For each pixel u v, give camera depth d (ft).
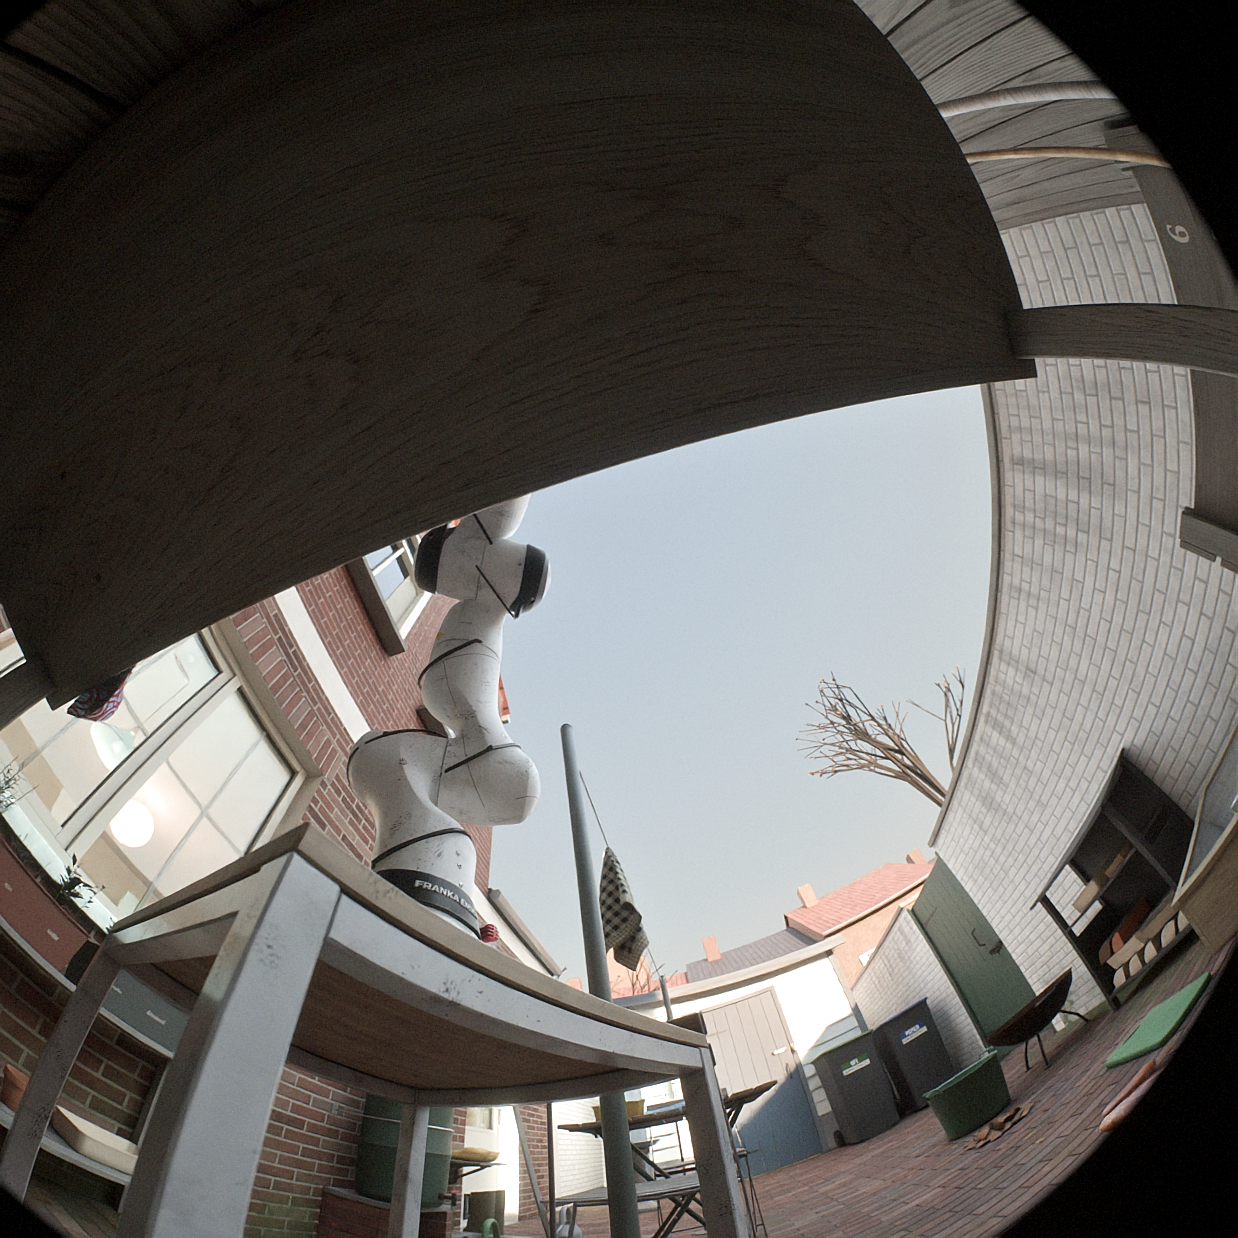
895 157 0.440
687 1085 0.687
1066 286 1.365
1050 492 3.001
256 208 0.550
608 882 4.048
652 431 0.754
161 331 0.630
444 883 1.140
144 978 0.632
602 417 0.746
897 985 7.624
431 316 0.674
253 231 0.572
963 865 5.632
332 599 8.891
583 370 0.715
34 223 0.377
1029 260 1.682
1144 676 1.640
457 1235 1.675
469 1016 0.451
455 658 2.021
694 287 0.650
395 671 10.888
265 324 0.656
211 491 0.772
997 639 4.729
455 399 0.732
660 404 0.736
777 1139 4.762
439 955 0.481
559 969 12.994
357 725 8.289
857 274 0.604
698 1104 0.617
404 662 11.620
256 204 0.545
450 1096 0.944
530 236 0.619
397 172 0.551
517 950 11.283
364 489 0.786
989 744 5.088
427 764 1.651
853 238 0.570
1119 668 2.111
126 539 0.798
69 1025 0.325
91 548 0.800
